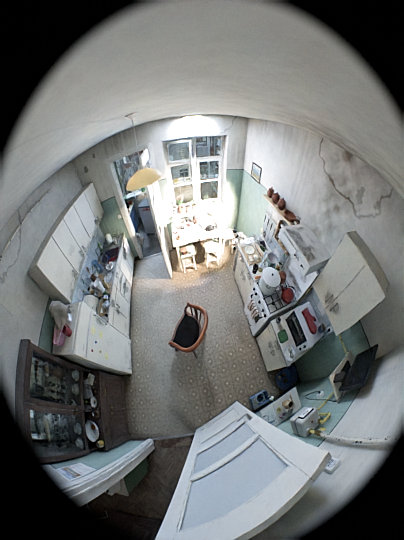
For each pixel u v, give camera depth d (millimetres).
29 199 456
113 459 565
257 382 1894
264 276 1699
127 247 2710
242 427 872
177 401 1734
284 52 56
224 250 3493
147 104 399
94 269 2021
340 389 566
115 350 1559
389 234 389
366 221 600
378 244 514
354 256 641
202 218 2963
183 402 1733
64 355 745
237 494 224
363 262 563
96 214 1849
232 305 2685
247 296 2368
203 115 1647
